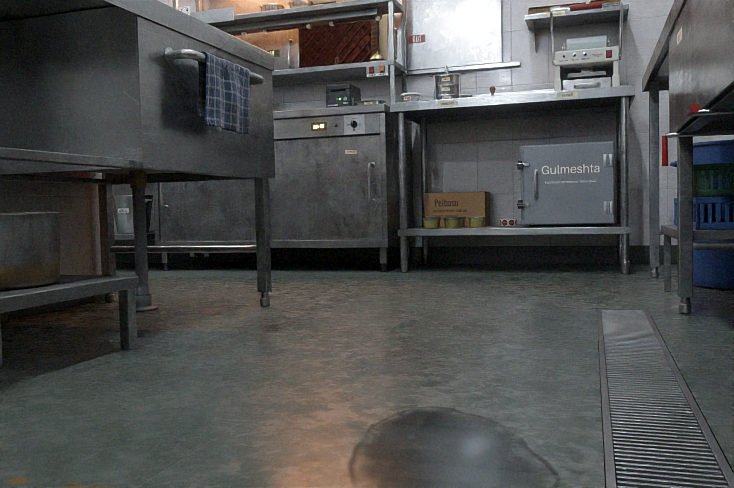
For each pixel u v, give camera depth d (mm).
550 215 3322
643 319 1967
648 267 3516
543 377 1331
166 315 2255
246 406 1180
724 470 853
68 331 1988
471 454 924
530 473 854
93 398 1255
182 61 1875
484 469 870
